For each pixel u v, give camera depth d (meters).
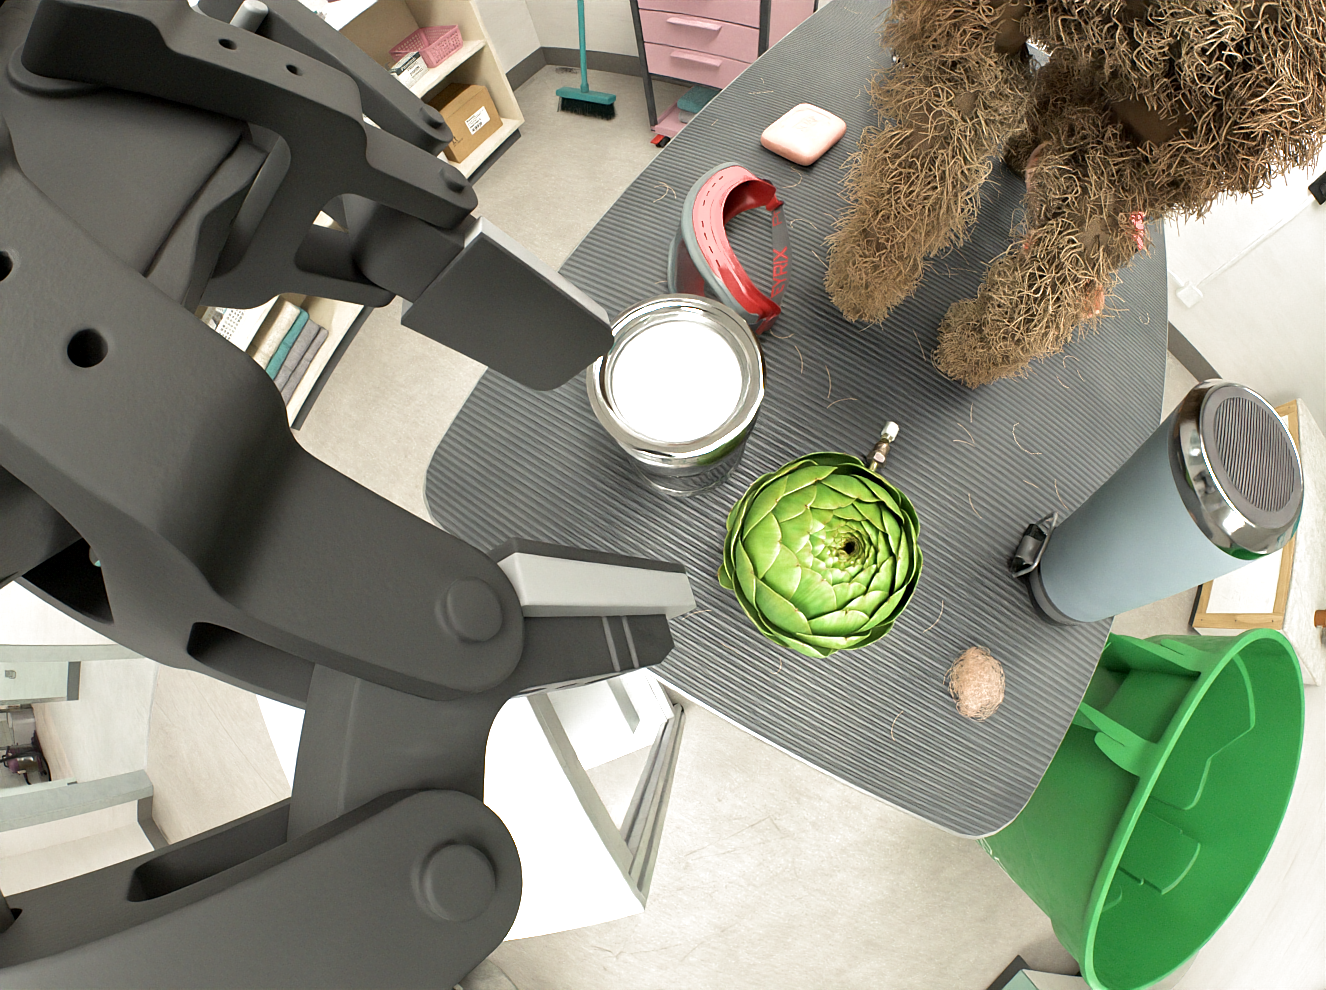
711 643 0.332
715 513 0.346
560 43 1.433
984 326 0.244
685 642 0.334
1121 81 0.086
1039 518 0.321
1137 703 0.413
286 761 0.420
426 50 0.918
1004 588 0.316
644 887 0.397
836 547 0.204
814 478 0.217
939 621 0.318
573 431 0.366
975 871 0.954
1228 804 0.368
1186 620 0.979
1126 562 0.168
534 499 0.360
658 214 0.394
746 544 0.236
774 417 0.353
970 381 0.327
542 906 0.374
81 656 0.815
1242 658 0.398
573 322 0.082
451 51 0.991
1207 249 0.702
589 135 1.453
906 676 0.314
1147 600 0.173
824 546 0.204
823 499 0.214
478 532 0.361
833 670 0.321
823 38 0.432
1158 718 0.359
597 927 1.032
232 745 1.213
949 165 0.170
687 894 1.033
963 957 0.892
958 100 0.156
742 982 0.961
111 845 0.828
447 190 0.054
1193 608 0.974
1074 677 0.296
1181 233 0.748
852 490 0.212
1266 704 0.346
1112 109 0.113
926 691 0.311
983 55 0.122
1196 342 0.985
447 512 0.366
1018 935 0.877
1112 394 0.328
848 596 0.205
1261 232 0.482
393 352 1.367
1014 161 0.354
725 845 1.051
